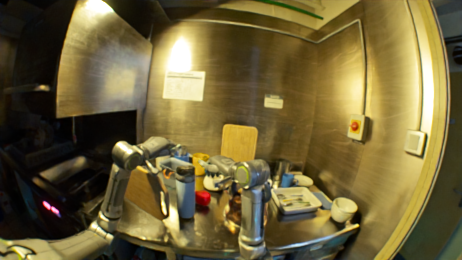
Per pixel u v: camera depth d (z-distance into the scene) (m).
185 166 0.543
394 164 0.372
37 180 0.413
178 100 1.033
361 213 0.487
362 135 0.563
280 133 1.103
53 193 0.492
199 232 0.489
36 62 0.250
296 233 0.490
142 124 1.028
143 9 0.723
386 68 0.426
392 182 0.362
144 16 0.812
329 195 0.776
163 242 0.403
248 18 0.974
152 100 1.023
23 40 0.211
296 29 0.999
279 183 0.960
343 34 0.703
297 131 1.108
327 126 0.917
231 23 0.963
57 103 0.290
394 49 0.356
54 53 0.259
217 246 0.428
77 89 0.376
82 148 0.998
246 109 1.067
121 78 0.663
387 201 0.359
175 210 0.598
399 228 0.242
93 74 0.450
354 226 0.455
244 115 1.071
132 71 0.759
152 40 0.960
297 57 1.032
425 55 0.199
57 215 0.366
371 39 0.486
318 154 0.986
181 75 1.008
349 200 0.555
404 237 0.204
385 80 0.442
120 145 0.374
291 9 0.891
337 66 0.807
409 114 0.317
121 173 0.355
